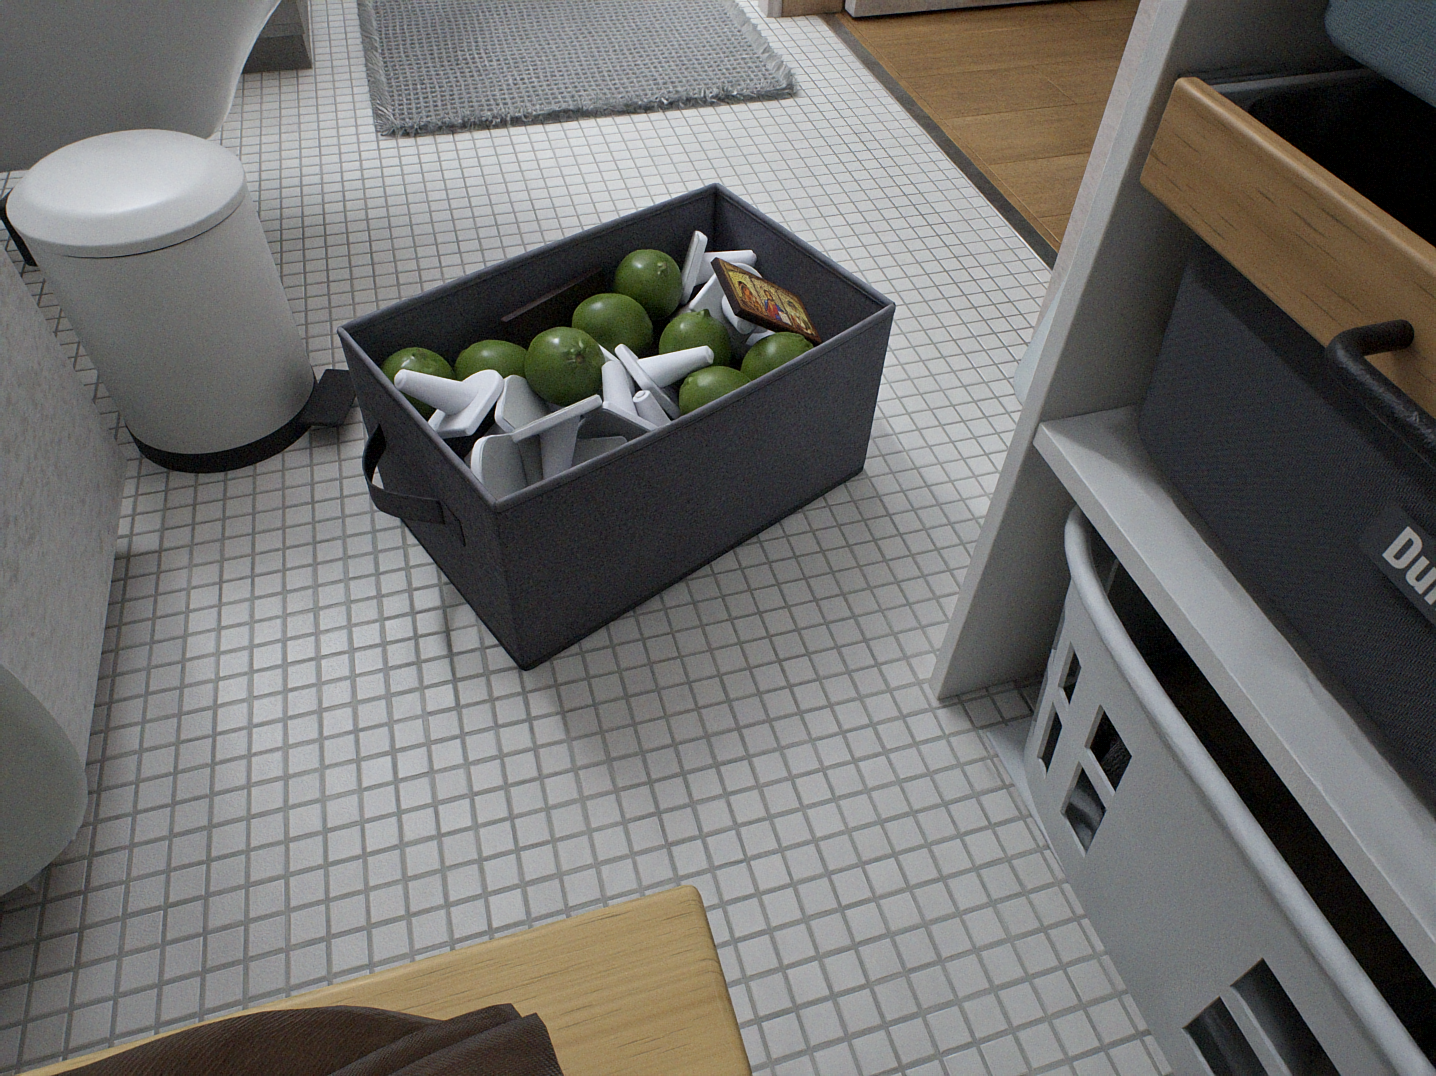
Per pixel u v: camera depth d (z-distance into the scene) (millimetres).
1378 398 299
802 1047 598
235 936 629
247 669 764
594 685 765
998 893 666
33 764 482
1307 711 430
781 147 1361
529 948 196
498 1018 158
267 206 1212
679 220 907
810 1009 613
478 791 703
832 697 766
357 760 716
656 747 732
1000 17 1705
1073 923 655
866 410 867
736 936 641
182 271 767
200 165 780
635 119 1401
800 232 1216
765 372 792
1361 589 387
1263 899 458
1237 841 450
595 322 822
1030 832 697
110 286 755
